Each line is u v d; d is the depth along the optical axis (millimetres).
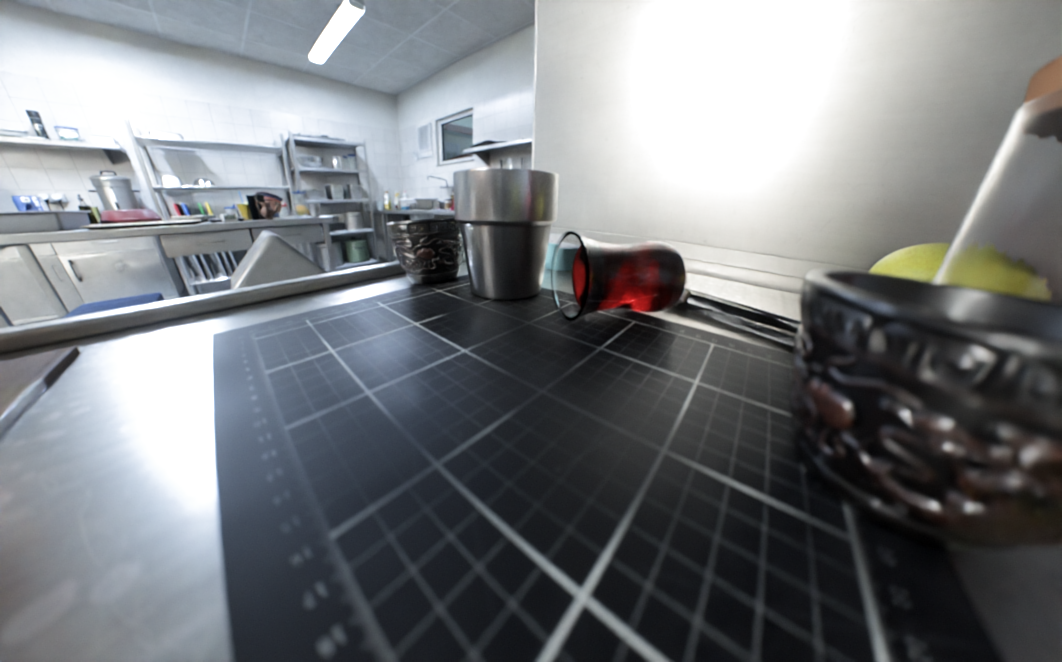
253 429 85
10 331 121
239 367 119
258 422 88
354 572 52
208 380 112
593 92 377
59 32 1729
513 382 120
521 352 145
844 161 238
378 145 3923
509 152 2866
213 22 2004
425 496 69
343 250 3974
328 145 3397
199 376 114
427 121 3580
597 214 431
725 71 277
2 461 66
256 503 62
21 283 1657
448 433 91
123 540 53
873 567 51
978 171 185
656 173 359
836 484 65
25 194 1812
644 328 177
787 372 129
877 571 50
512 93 2631
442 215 2992
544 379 123
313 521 60
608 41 343
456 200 197
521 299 223
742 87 272
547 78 414
